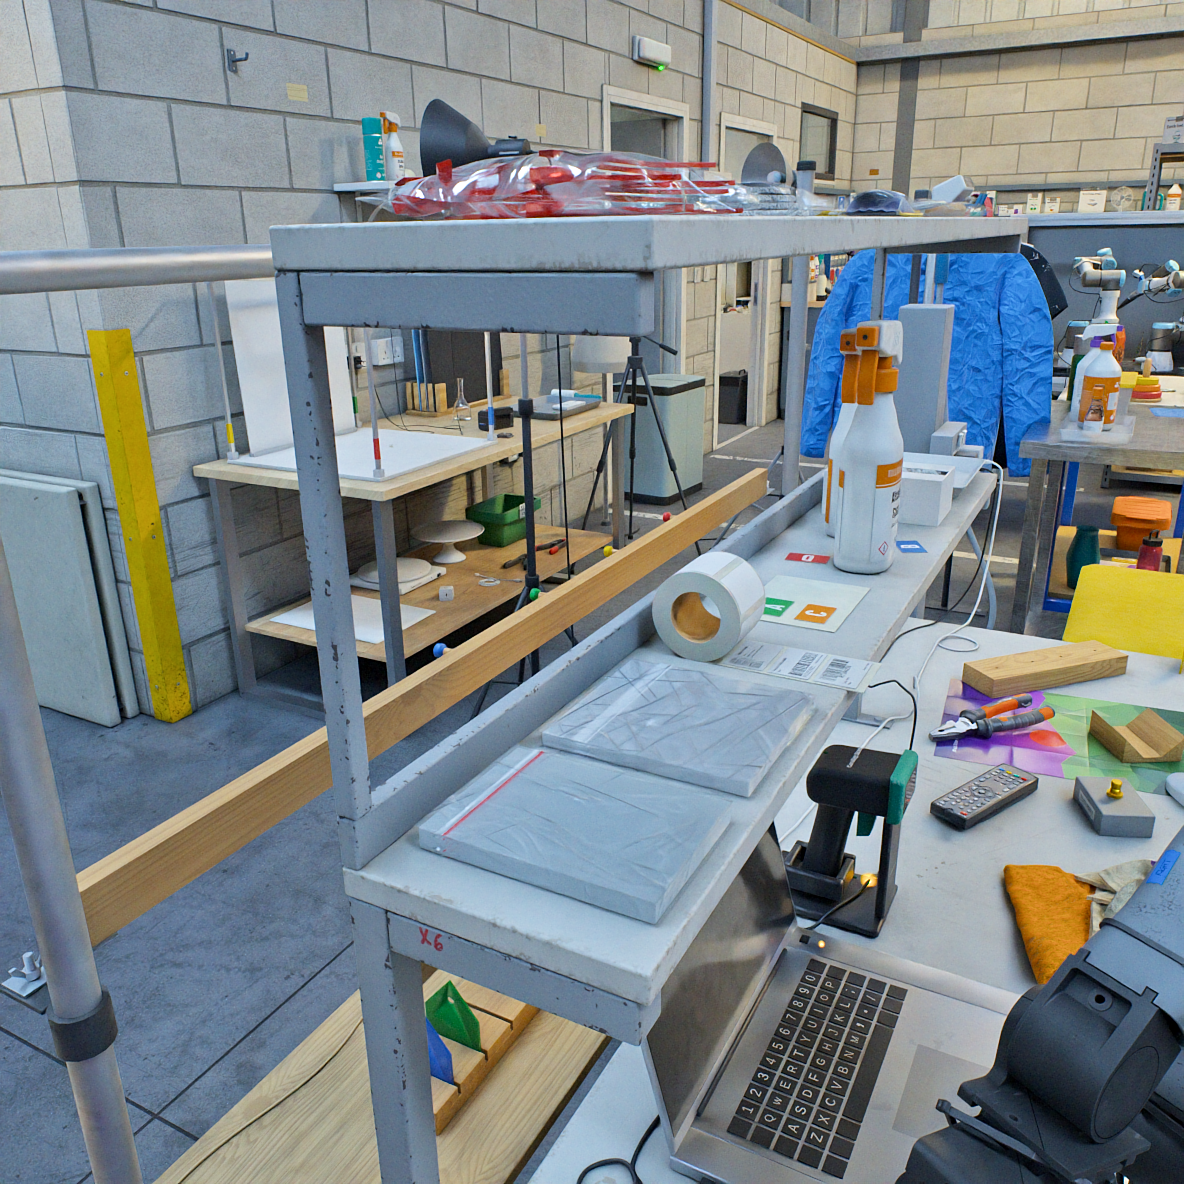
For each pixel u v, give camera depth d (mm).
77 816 2671
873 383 865
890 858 1019
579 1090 1790
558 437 3523
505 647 1103
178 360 2998
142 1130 1727
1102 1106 508
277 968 2102
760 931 947
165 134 2849
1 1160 1675
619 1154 795
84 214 2676
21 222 2807
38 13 2538
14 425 3112
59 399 2961
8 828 2623
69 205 2694
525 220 359
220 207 3049
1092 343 2784
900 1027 897
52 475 3088
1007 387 2842
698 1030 825
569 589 1219
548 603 1175
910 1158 517
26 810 579
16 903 2325
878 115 8570
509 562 3776
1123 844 1177
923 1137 518
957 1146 517
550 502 5062
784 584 911
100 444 2932
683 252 361
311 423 437
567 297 360
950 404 2934
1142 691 1557
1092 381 2675
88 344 2827
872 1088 833
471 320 382
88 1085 646
